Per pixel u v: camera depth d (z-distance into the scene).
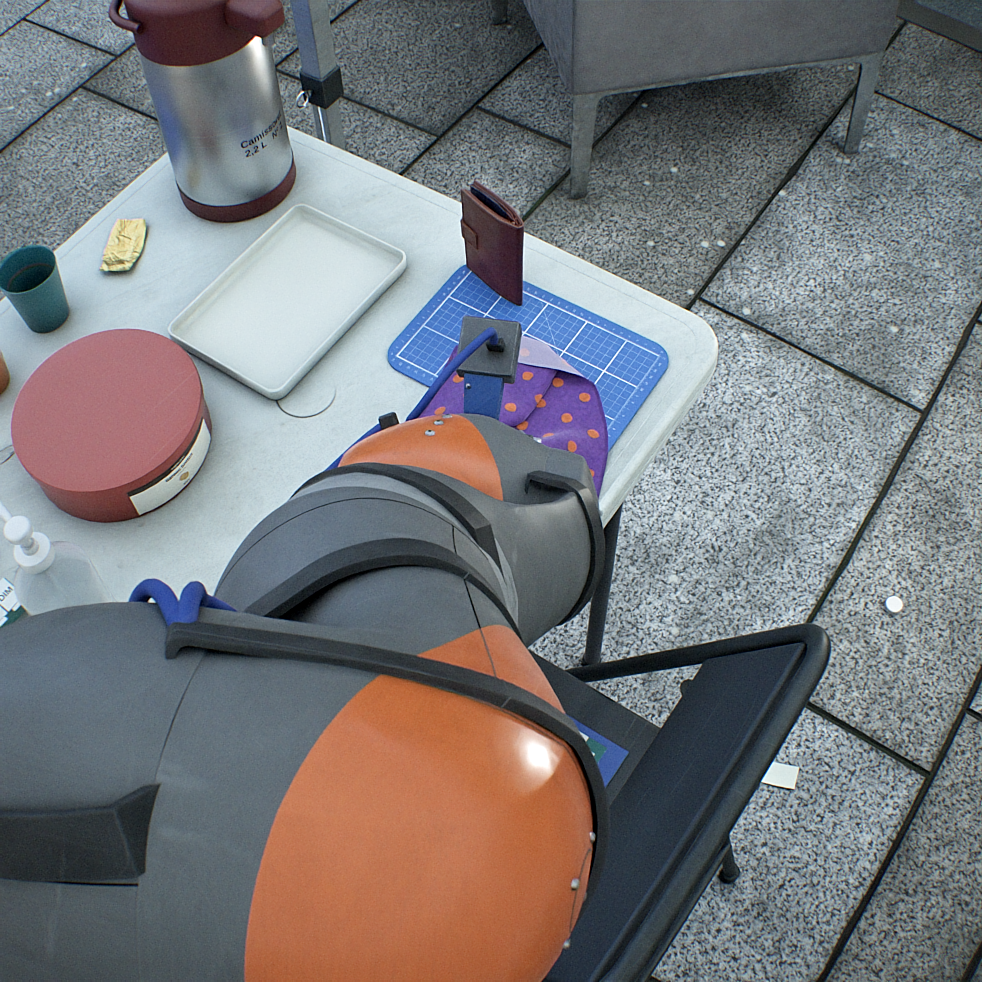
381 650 0.342
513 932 0.303
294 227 1.370
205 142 1.267
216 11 1.125
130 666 0.313
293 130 1.468
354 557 0.444
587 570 0.663
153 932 0.285
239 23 1.132
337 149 1.446
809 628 1.051
